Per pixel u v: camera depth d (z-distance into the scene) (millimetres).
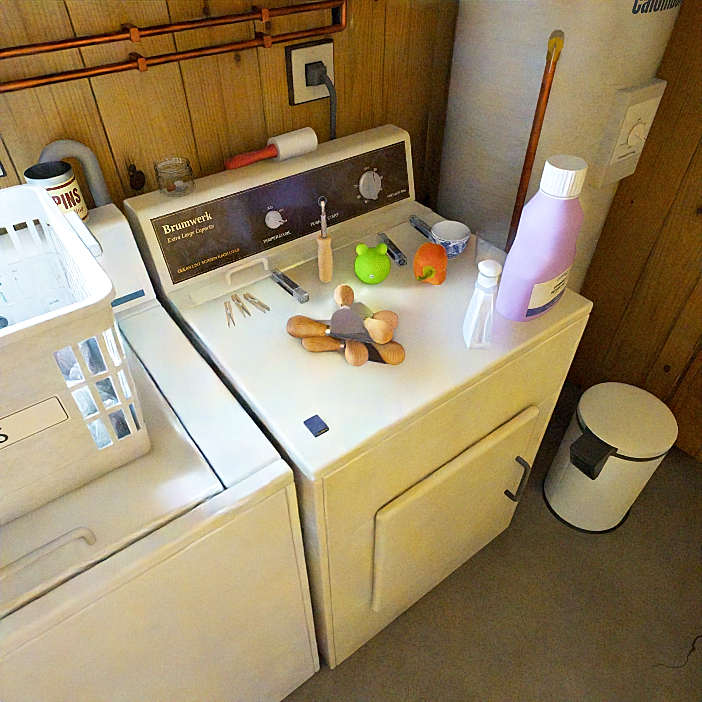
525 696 1370
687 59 1388
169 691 937
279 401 887
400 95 1507
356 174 1266
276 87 1273
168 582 749
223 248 1138
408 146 1325
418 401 886
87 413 786
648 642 1463
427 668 1418
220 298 1094
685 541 1678
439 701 1363
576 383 2157
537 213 927
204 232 1102
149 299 1086
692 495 1798
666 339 1761
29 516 730
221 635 939
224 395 897
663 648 1452
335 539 957
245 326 1029
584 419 1486
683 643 1461
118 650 768
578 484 1589
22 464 671
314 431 834
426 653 1445
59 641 675
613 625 1496
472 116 1299
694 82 1397
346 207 1282
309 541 980
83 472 744
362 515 970
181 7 1062
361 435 834
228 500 751
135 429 754
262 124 1304
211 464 801
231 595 880
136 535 713
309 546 997
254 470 790
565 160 896
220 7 1105
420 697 1370
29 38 947
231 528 770
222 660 998
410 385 913
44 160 1011
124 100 1093
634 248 1720
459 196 1447
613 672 1410
